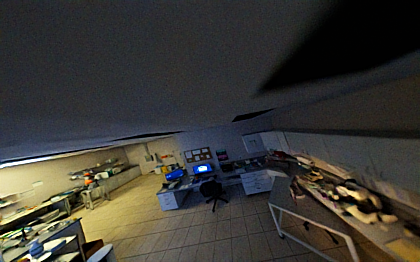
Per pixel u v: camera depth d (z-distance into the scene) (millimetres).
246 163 2485
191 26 100
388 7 131
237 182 2753
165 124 691
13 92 140
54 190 2981
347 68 322
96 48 103
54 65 113
